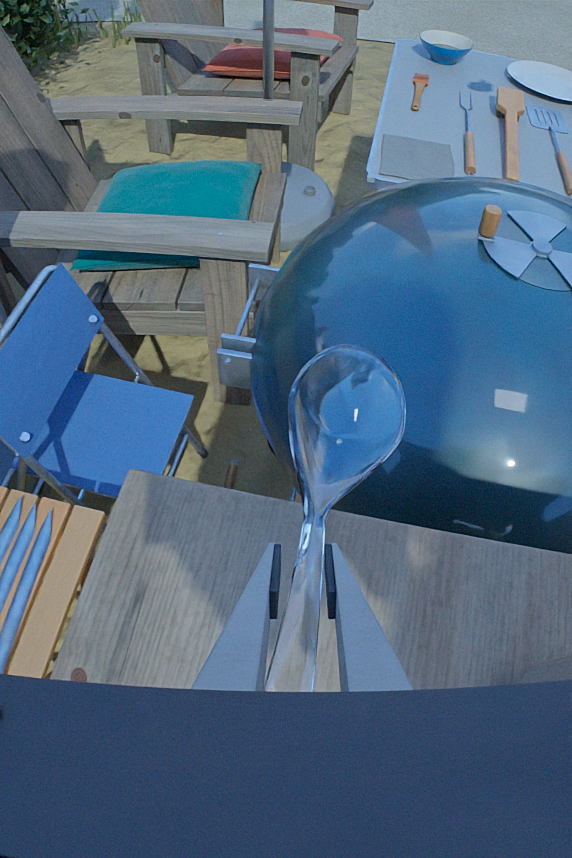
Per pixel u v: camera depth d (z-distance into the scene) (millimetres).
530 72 1431
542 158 1179
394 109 1271
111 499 1502
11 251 1404
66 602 927
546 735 74
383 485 557
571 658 217
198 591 307
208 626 297
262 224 1237
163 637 294
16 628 897
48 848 57
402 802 65
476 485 523
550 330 531
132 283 1473
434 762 71
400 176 1104
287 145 2398
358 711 83
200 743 76
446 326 548
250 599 154
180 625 297
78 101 1579
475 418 523
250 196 1541
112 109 1540
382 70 2859
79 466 1218
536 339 529
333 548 188
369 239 628
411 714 81
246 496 338
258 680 122
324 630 297
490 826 60
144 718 81
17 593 917
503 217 611
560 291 551
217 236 1215
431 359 540
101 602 303
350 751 74
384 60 2940
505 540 530
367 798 66
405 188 692
